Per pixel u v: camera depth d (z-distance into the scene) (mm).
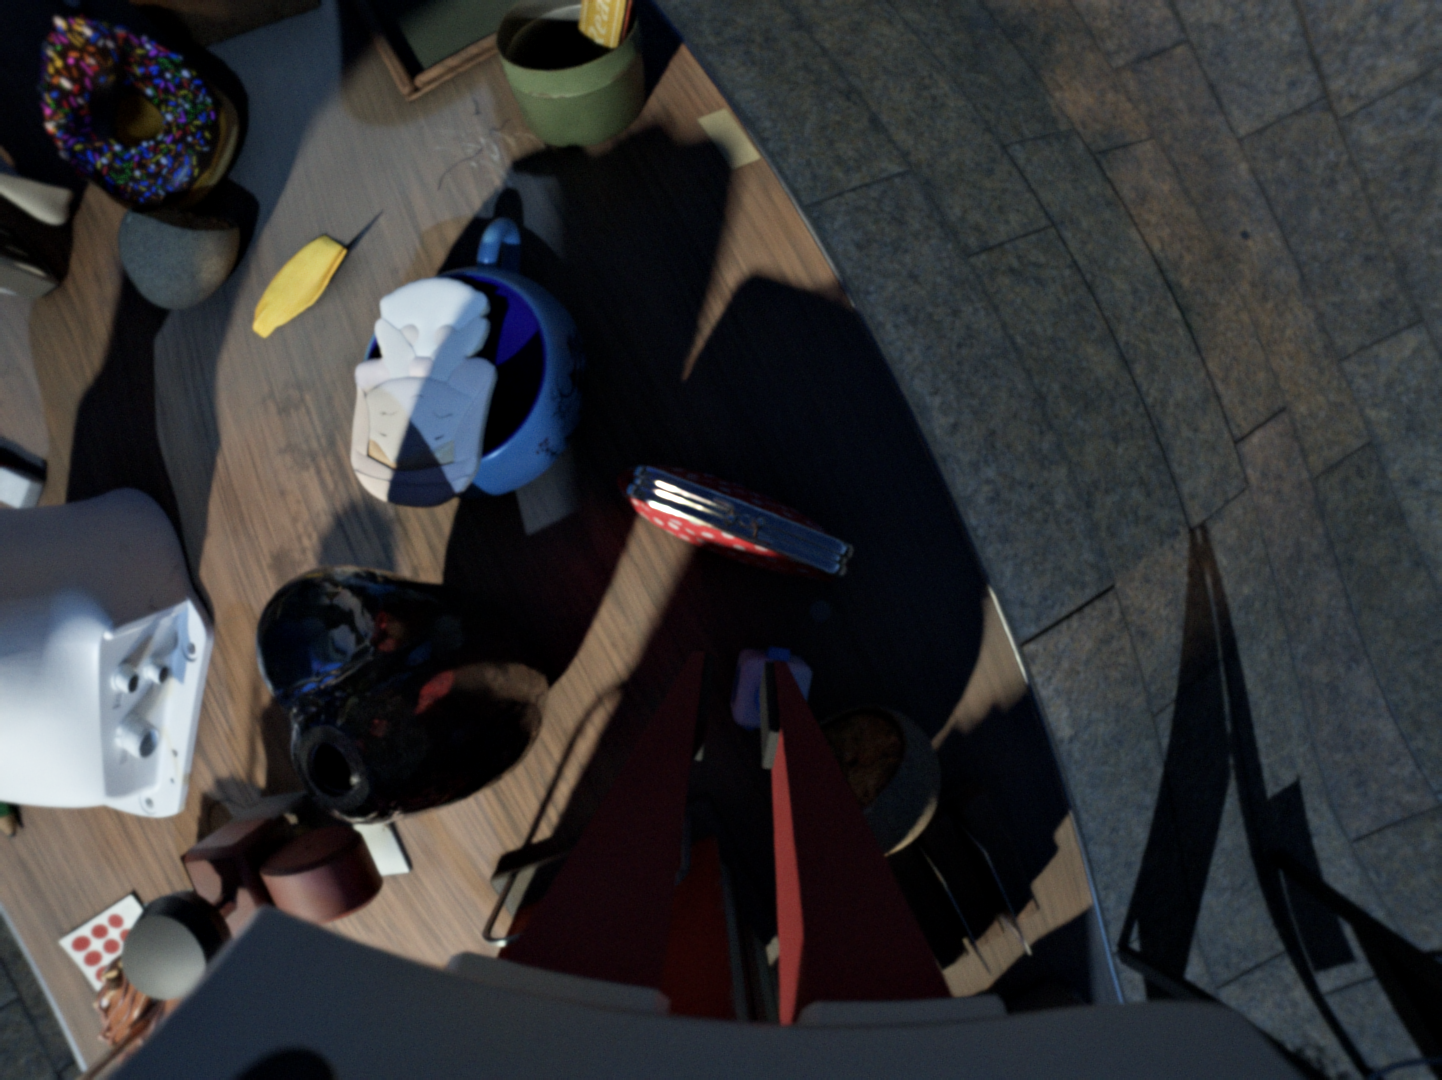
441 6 341
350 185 351
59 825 358
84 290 348
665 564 361
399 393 283
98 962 360
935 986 64
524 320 348
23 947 360
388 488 285
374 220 352
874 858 89
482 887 364
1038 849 370
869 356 360
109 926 359
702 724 128
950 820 343
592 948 67
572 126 328
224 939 230
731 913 300
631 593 361
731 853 354
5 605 231
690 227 357
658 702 363
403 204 353
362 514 357
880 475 362
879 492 362
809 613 363
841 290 359
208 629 351
